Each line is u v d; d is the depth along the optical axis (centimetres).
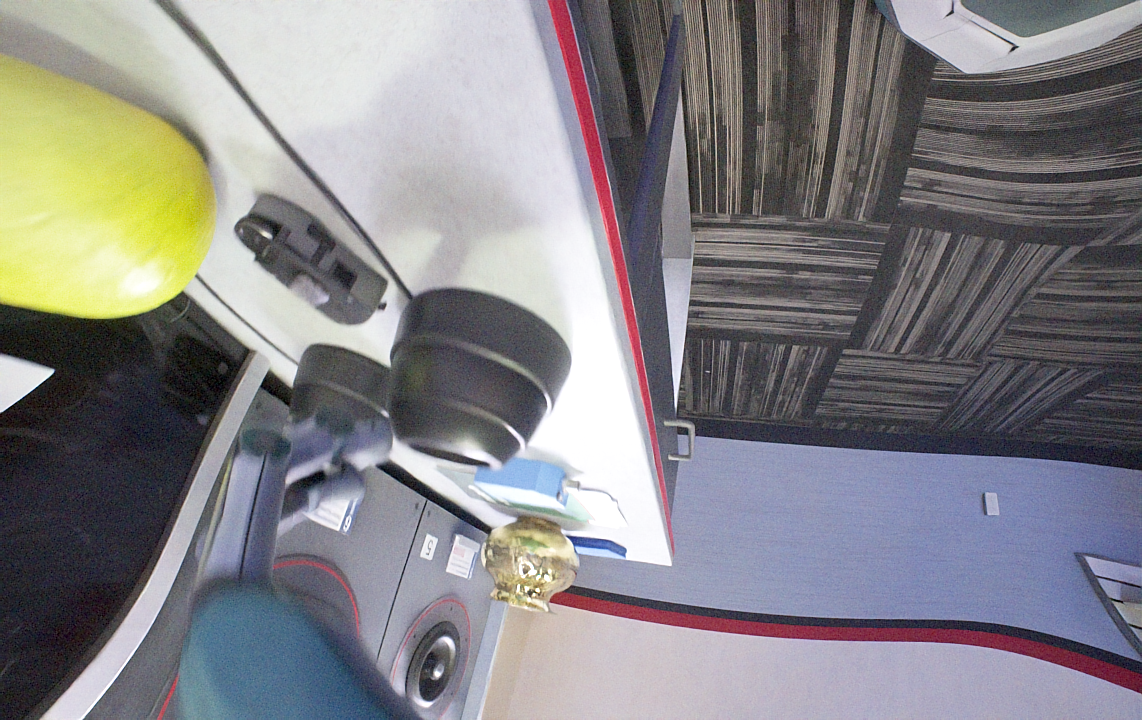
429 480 62.7
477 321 21.0
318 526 44.2
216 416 32.4
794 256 126.9
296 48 11.7
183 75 12.8
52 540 21.3
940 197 94.1
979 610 146.0
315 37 11.3
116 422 24.0
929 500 178.2
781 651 162.3
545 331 22.5
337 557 46.8
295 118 14.3
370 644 51.2
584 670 175.3
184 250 15.1
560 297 21.0
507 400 21.1
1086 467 162.8
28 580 20.8
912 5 48.7
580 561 202.5
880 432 202.1
